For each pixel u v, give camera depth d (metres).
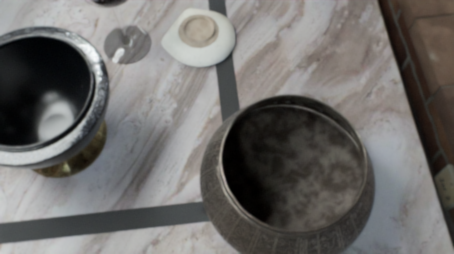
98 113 0.587
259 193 0.689
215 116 0.745
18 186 0.694
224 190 0.581
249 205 0.679
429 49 1.045
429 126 1.099
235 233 0.583
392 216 0.677
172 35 0.784
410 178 0.702
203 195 0.619
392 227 0.670
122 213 0.677
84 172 0.704
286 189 0.692
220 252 0.655
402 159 0.715
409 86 1.177
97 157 0.711
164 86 0.768
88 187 0.694
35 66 0.685
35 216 0.675
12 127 0.675
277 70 0.782
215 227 0.610
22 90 0.690
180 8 0.837
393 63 0.789
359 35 0.813
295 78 0.776
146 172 0.704
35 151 0.564
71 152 0.580
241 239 0.581
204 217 0.675
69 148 0.567
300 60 0.791
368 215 0.604
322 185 0.690
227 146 0.698
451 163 1.020
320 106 0.627
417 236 0.665
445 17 1.083
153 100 0.757
